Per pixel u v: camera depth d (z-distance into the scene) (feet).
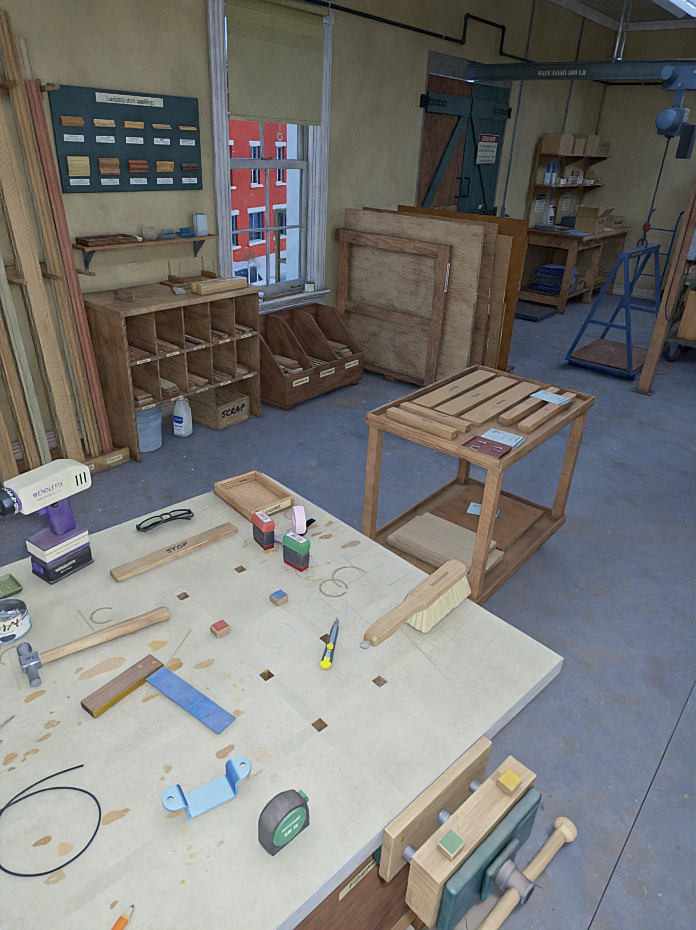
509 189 23.251
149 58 11.390
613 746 6.912
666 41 24.925
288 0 12.968
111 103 11.085
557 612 8.871
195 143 12.612
